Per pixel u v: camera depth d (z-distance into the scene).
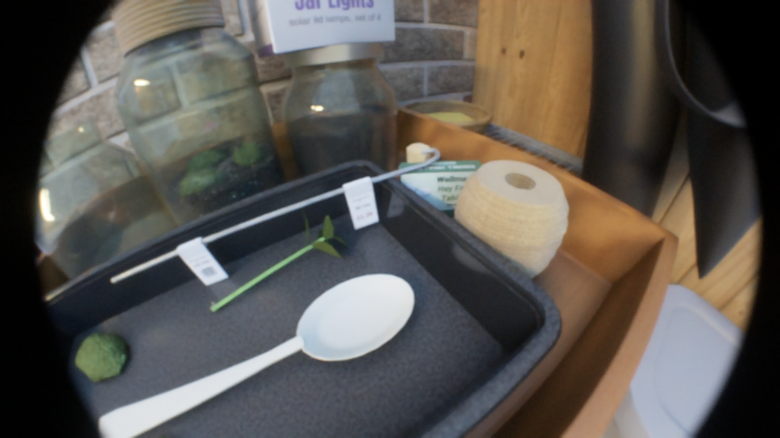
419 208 0.180
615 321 0.108
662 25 0.068
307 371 0.135
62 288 0.111
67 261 0.162
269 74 0.322
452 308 0.167
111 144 0.230
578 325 0.152
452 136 0.290
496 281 0.134
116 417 0.086
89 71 0.163
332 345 0.144
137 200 0.259
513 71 0.451
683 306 0.250
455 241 0.157
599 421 0.061
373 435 0.108
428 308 0.169
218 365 0.133
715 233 0.096
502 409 0.117
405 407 0.119
